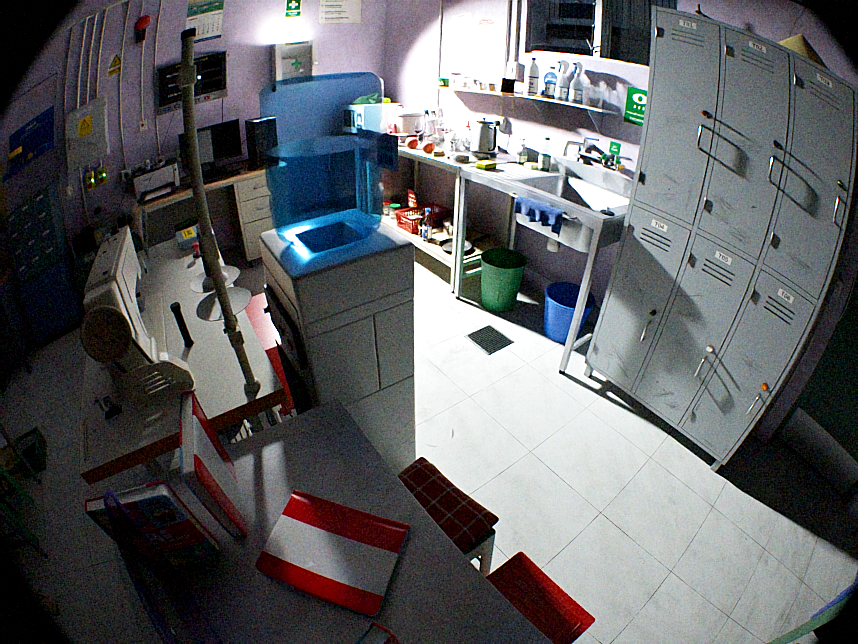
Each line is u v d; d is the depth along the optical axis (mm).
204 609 402
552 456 1541
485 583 505
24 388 1442
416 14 2446
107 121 1748
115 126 1835
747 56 705
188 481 413
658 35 952
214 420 691
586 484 1422
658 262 1389
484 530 816
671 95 1052
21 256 1424
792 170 778
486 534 833
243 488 609
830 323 1055
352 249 847
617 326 1666
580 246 1647
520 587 718
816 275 823
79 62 1159
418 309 2385
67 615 491
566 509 1333
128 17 1269
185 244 1305
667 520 1247
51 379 1591
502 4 1841
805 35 533
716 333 1259
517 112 2180
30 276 1566
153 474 829
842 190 610
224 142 2409
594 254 1543
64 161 1602
